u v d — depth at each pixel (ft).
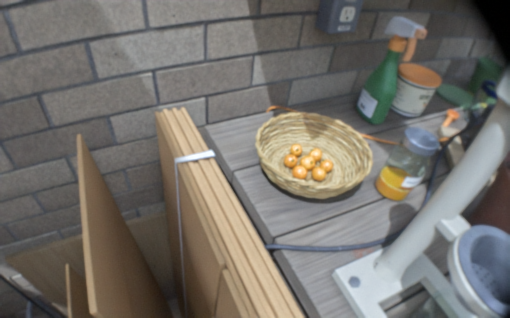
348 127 1.658
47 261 2.318
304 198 1.551
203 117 2.107
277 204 1.524
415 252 0.995
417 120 2.087
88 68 1.581
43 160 1.886
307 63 2.097
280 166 1.729
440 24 2.243
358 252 1.317
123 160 2.130
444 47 2.482
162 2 1.468
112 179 2.222
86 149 1.524
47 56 1.451
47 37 1.385
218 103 2.072
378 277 1.169
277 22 1.778
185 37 1.658
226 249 0.999
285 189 1.525
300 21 1.825
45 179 1.991
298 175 1.563
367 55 2.234
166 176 1.713
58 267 2.426
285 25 1.811
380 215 1.465
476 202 1.511
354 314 1.118
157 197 2.540
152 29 1.575
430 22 2.192
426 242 0.942
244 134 1.954
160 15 1.513
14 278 2.627
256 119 2.078
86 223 1.093
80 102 1.698
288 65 2.053
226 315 1.006
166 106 1.936
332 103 2.232
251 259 0.948
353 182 1.345
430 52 2.458
